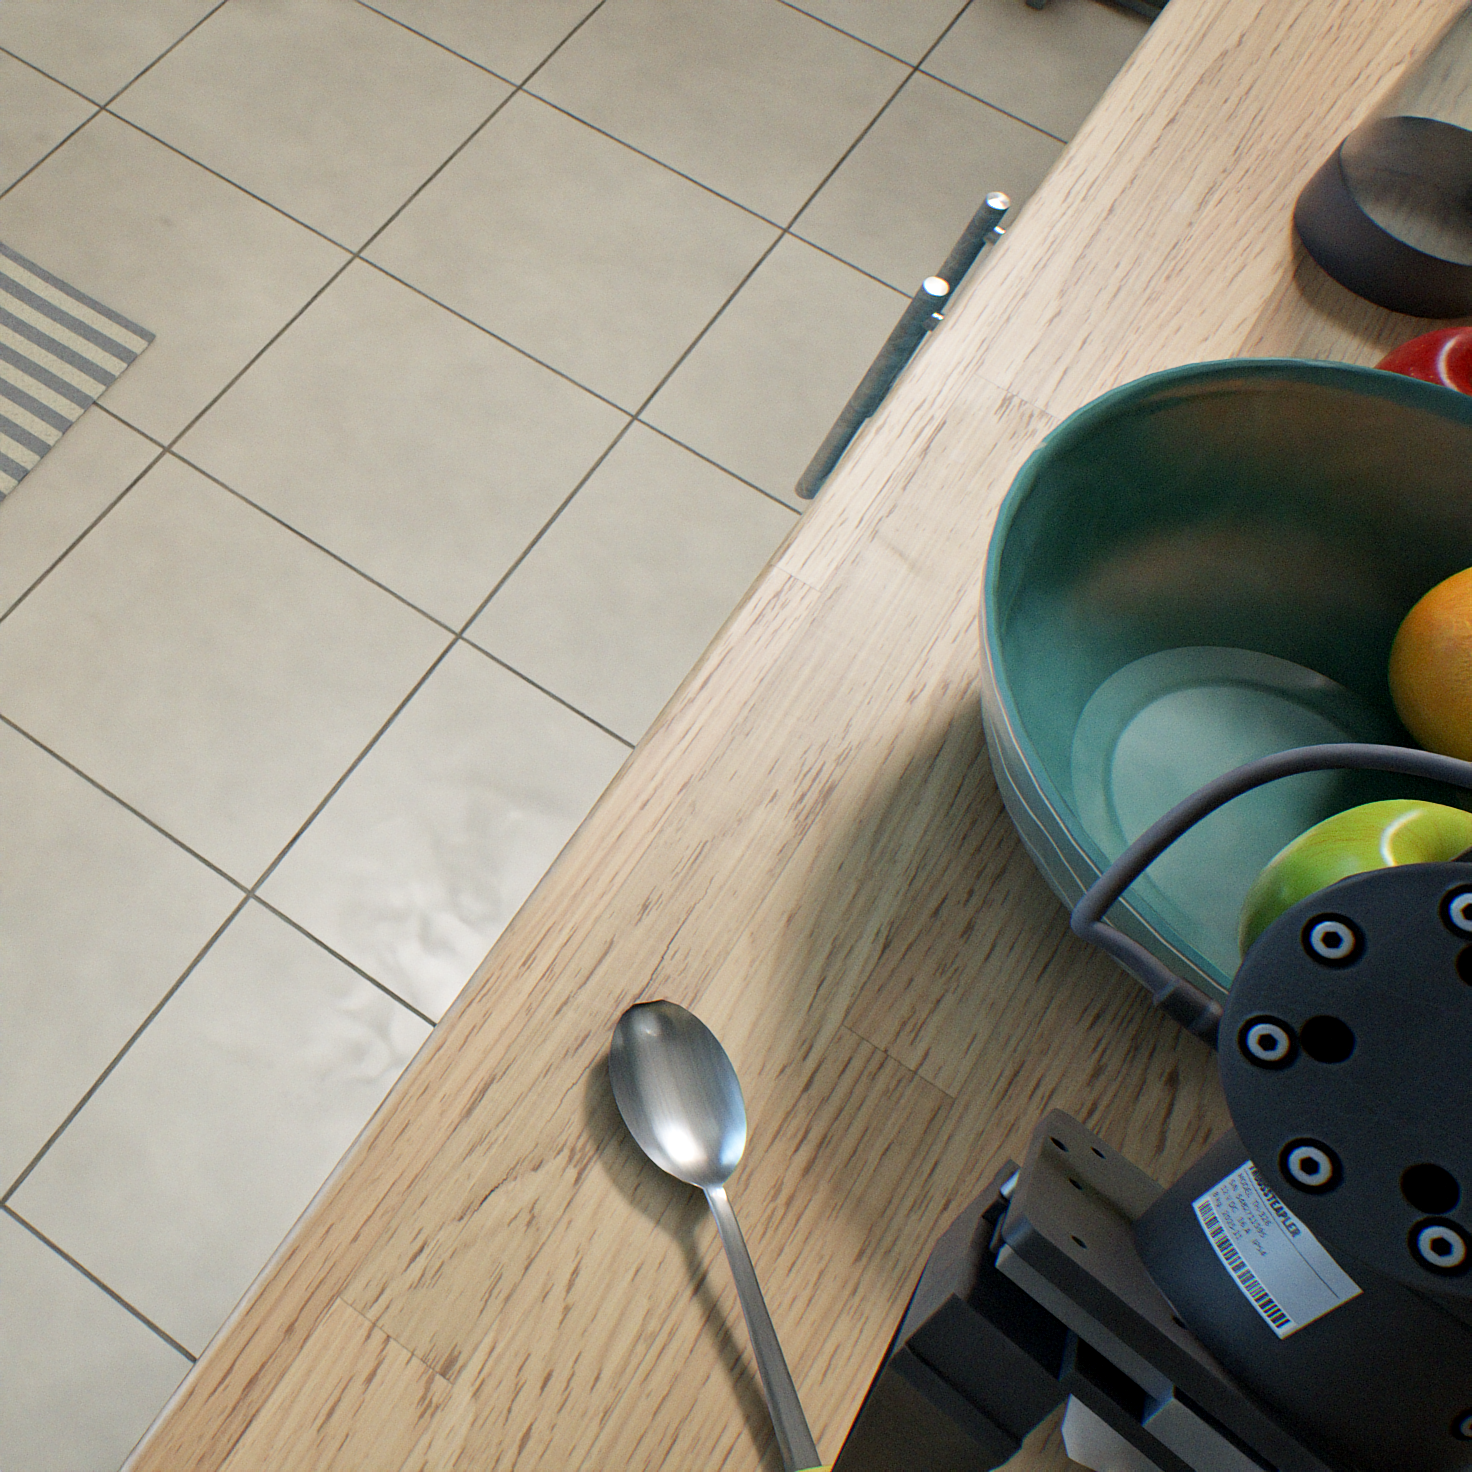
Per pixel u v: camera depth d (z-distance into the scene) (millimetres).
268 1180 1505
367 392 1932
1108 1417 349
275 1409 560
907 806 677
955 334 796
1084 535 689
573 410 1933
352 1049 1566
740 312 2015
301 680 1749
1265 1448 336
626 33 2237
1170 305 812
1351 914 283
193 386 1924
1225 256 829
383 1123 607
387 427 1909
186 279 1999
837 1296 585
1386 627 698
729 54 2227
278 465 1877
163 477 1862
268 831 1666
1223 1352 346
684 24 2250
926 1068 626
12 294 1969
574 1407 564
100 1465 1389
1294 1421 339
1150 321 806
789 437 1929
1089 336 800
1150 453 681
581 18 2247
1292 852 588
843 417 1002
